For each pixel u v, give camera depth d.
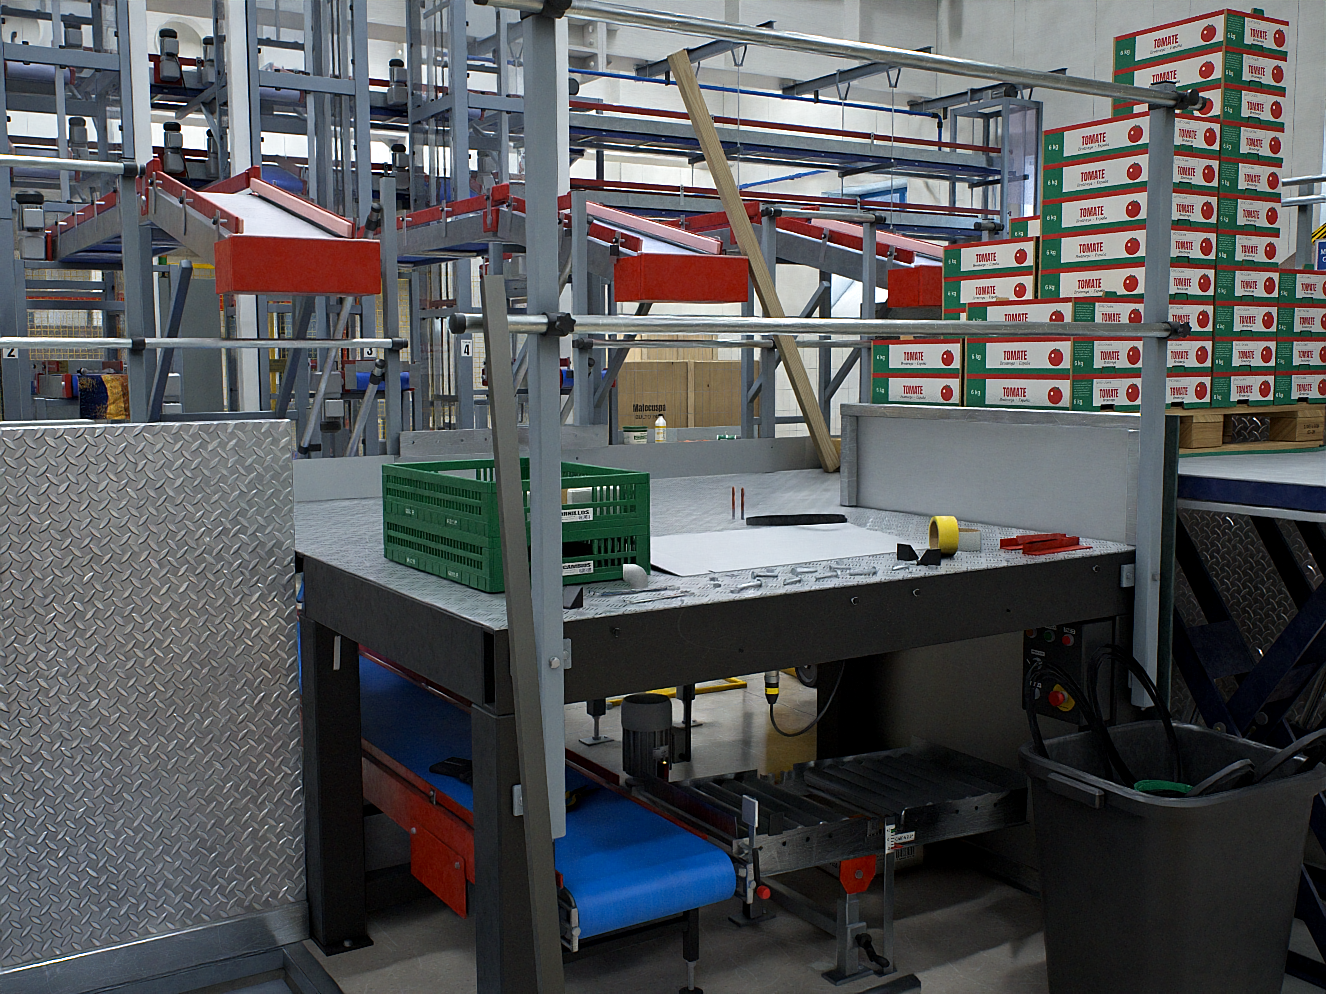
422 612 2.715
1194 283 3.858
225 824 3.394
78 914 3.221
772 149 12.853
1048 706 3.411
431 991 3.216
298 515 4.208
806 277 18.411
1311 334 4.186
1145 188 3.735
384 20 12.111
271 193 5.272
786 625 2.780
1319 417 4.258
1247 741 3.119
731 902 3.731
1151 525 3.299
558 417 2.388
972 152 15.123
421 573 3.043
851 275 6.229
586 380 5.163
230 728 3.380
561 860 2.938
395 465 3.251
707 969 3.323
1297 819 2.892
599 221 6.175
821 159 13.554
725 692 6.082
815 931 3.539
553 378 2.376
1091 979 2.957
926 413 4.014
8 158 4.001
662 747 3.550
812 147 13.085
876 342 4.261
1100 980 2.933
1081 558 3.254
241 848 3.421
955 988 3.214
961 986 3.224
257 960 3.422
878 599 2.911
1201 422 3.943
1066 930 3.007
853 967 3.264
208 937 3.364
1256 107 3.939
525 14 2.314
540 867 2.090
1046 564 3.189
